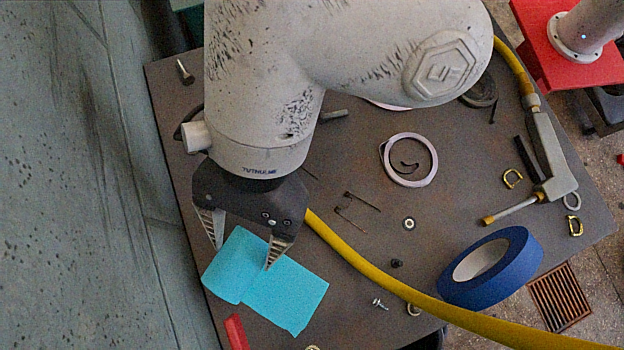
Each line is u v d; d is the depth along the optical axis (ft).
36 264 0.457
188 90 1.495
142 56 1.593
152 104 1.496
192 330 0.995
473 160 1.506
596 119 4.570
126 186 0.896
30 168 0.515
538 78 2.176
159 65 1.523
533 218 1.446
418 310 1.221
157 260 0.932
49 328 0.436
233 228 1.331
